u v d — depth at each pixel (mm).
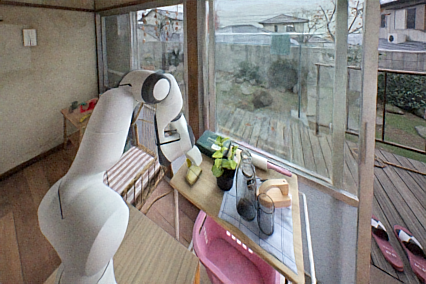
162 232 533
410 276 807
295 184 691
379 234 958
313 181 741
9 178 1392
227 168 705
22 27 1484
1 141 1380
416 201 1154
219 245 834
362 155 637
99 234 283
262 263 740
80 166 333
